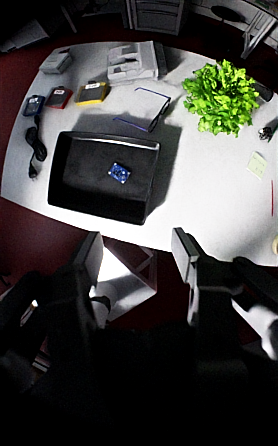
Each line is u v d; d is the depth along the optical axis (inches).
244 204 17.71
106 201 15.90
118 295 26.32
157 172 16.04
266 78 40.70
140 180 15.91
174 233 3.80
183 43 35.18
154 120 13.34
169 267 50.27
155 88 14.13
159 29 30.73
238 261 2.51
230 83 11.10
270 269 56.37
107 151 14.95
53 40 24.32
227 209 17.58
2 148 33.96
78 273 2.06
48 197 13.49
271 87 40.02
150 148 15.38
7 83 25.09
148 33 32.36
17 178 13.77
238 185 17.21
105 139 14.41
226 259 18.81
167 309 53.90
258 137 16.38
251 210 17.97
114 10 20.27
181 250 3.19
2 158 34.92
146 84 13.90
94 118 14.07
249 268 2.30
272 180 17.44
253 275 2.11
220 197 17.23
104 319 18.17
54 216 15.51
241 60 38.34
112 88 13.51
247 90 11.25
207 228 17.72
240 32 32.14
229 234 18.19
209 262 2.43
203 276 2.17
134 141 14.22
